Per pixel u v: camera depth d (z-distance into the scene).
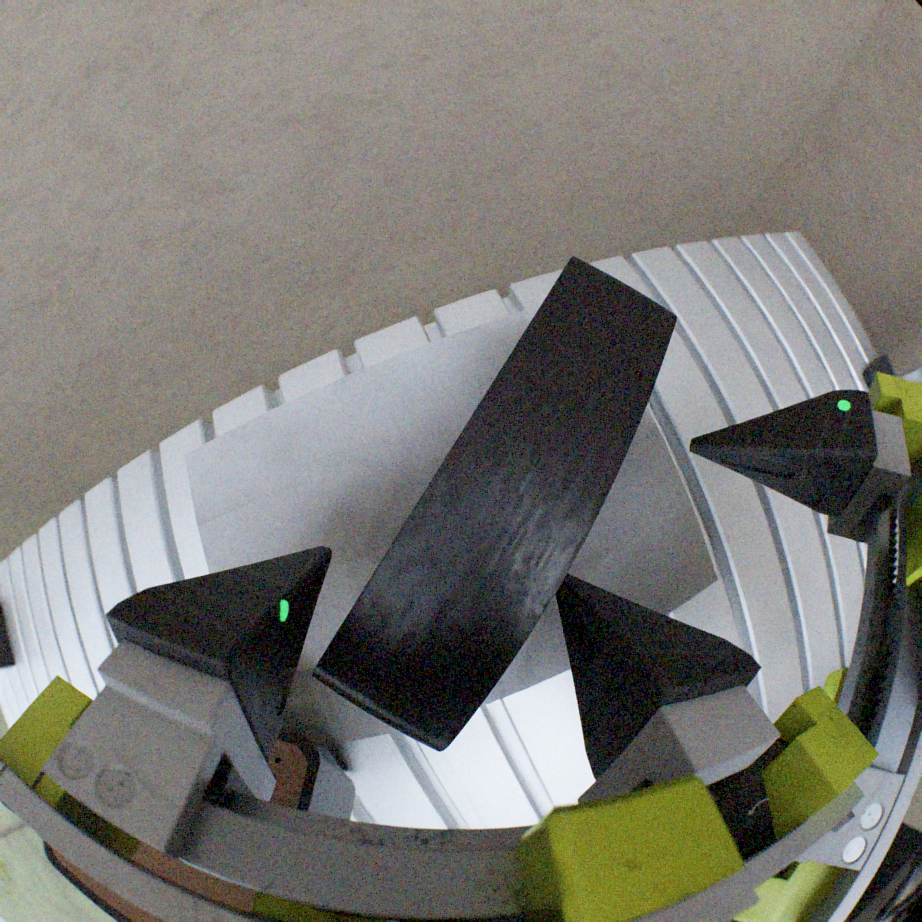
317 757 0.086
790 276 0.179
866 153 0.087
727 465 0.091
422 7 0.069
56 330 0.121
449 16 0.075
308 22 0.062
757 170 0.201
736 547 0.140
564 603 0.092
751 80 0.099
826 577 0.131
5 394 0.119
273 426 0.162
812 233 0.201
